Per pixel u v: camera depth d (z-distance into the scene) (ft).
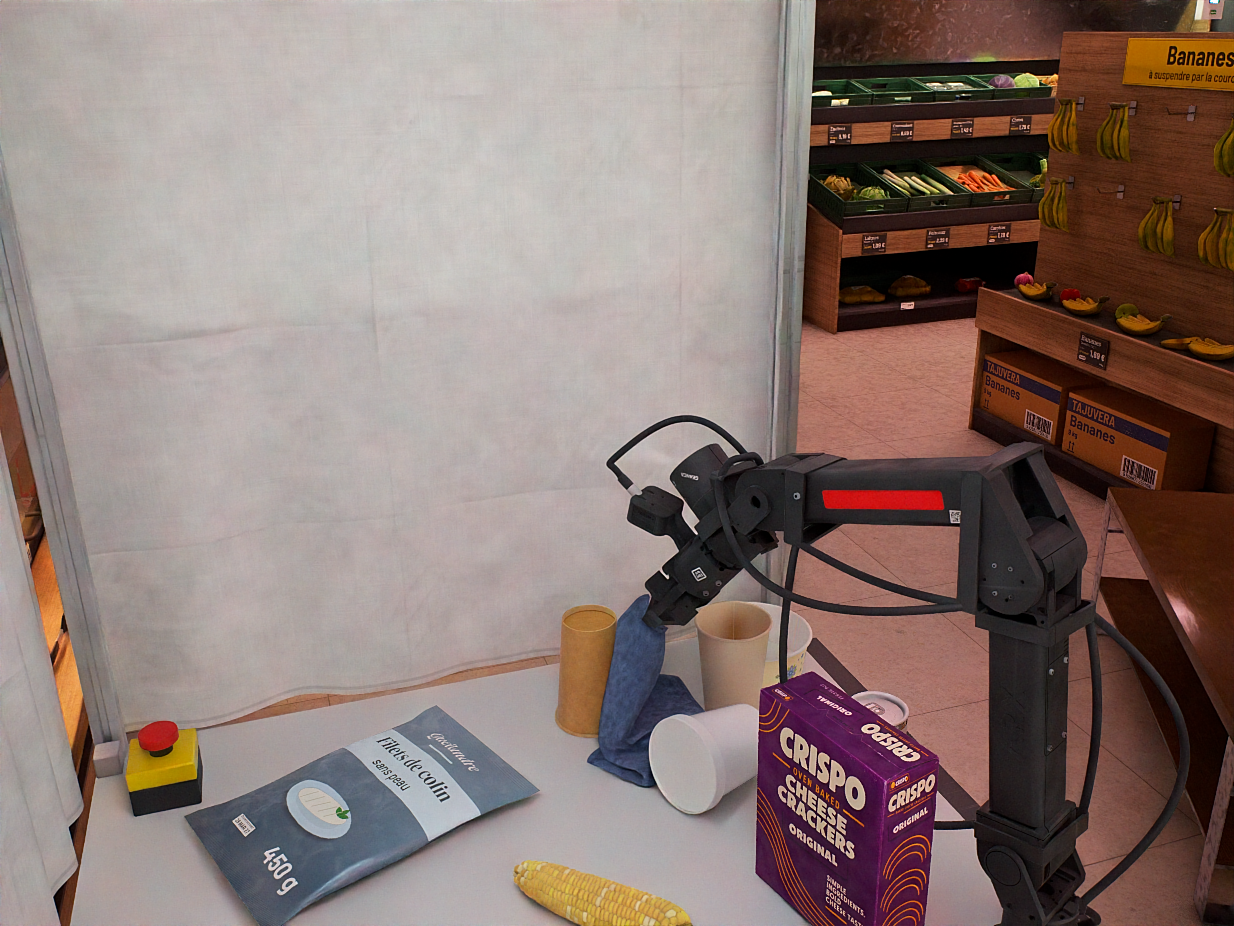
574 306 4.298
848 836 3.074
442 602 4.562
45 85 3.506
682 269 4.346
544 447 4.482
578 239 4.212
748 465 3.624
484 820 3.831
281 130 3.775
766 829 3.435
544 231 4.173
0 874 2.991
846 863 3.107
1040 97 22.329
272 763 4.149
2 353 6.927
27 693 3.378
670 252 4.304
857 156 22.145
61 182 3.612
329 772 3.873
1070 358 13.701
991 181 21.805
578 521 4.615
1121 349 12.857
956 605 2.921
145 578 4.134
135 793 3.845
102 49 3.506
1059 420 14.341
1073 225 14.623
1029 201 21.311
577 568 4.690
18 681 3.336
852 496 3.192
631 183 4.182
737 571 3.703
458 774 3.867
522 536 4.598
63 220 3.652
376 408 4.165
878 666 10.206
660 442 4.570
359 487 4.264
